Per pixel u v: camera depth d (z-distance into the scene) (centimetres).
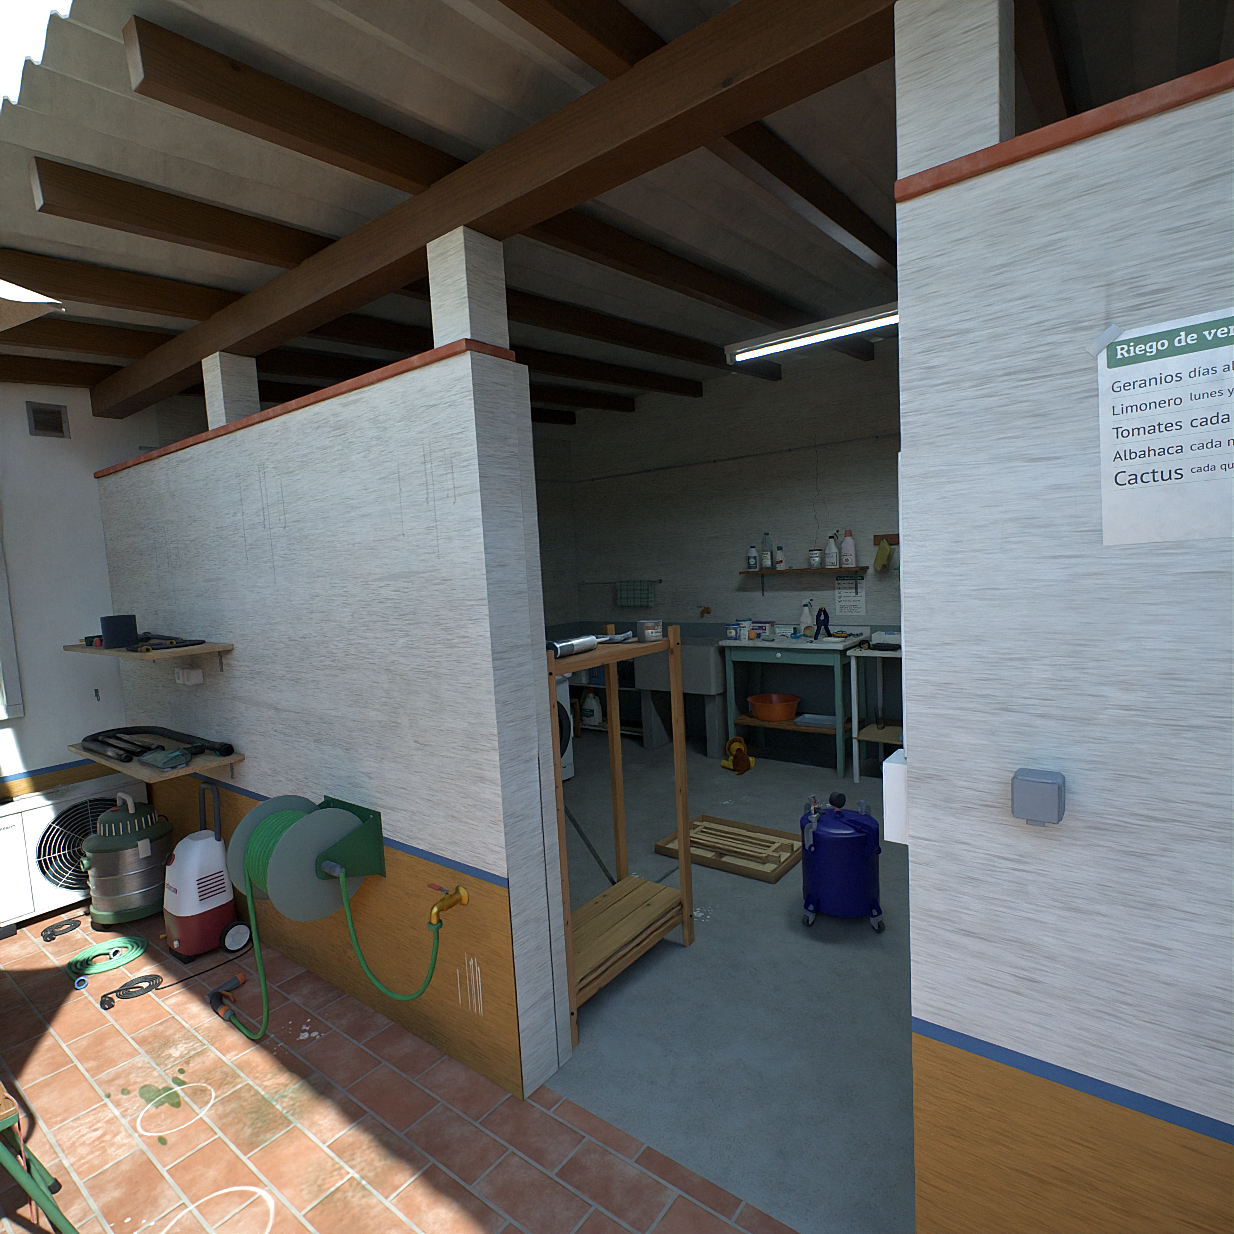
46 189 171.9
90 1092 208.5
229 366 264.9
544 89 169.8
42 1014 248.3
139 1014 245.2
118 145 176.7
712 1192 164.6
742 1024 222.7
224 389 263.6
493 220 174.8
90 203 179.0
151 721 341.3
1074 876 108.0
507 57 158.3
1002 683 111.3
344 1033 229.0
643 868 338.7
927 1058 124.8
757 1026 221.4
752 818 394.7
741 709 538.1
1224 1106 99.5
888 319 292.9
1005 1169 118.6
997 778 113.2
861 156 213.9
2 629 321.1
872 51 122.4
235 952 282.6
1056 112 174.9
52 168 172.8
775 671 533.0
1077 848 107.3
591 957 231.4
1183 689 97.5
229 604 276.4
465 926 203.9
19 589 329.2
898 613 473.1
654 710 547.0
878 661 479.2
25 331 271.7
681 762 263.5
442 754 202.2
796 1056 207.3
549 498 614.8
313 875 211.2
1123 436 98.7
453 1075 207.3
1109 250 97.6
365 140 167.5
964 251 108.4
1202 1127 101.3
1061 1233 114.3
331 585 229.3
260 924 289.0
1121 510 99.7
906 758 133.7
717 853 348.2
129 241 226.7
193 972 269.8
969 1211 123.0
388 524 206.8
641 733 600.3
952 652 115.4
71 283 229.5
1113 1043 107.1
